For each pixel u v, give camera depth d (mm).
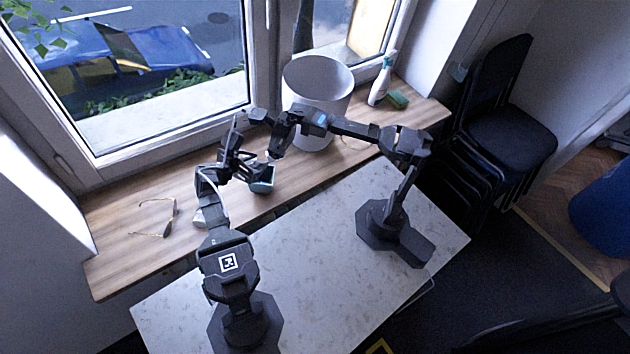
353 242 1139
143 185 1147
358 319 994
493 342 1358
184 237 1058
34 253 845
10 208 713
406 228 1188
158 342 894
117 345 1550
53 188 911
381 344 1716
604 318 929
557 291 2019
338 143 1377
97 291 935
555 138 1700
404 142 834
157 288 1385
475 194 1795
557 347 1115
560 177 2582
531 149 1617
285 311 981
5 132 774
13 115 807
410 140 840
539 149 1628
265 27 1025
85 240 955
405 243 1103
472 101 1648
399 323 1789
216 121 1206
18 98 767
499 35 1593
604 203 2093
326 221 1173
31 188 752
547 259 2140
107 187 1125
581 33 1547
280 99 1313
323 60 1214
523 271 2068
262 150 1304
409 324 1793
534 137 1667
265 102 1273
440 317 1836
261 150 1303
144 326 912
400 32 1468
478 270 2032
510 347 1309
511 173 1647
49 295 1001
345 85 1226
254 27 1002
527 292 1990
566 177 2590
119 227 1050
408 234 1124
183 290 979
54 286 984
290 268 1058
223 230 663
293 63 1179
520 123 1716
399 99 1543
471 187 1733
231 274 586
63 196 965
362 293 1041
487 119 1707
